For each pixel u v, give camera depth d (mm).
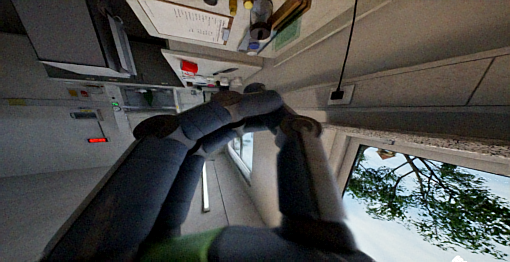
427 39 310
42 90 2051
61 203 1631
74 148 2423
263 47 684
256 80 1226
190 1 409
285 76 819
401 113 362
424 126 327
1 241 1162
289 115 63
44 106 2114
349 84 440
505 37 232
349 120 491
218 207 1607
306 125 57
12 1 899
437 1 292
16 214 1454
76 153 2458
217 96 61
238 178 2291
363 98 406
